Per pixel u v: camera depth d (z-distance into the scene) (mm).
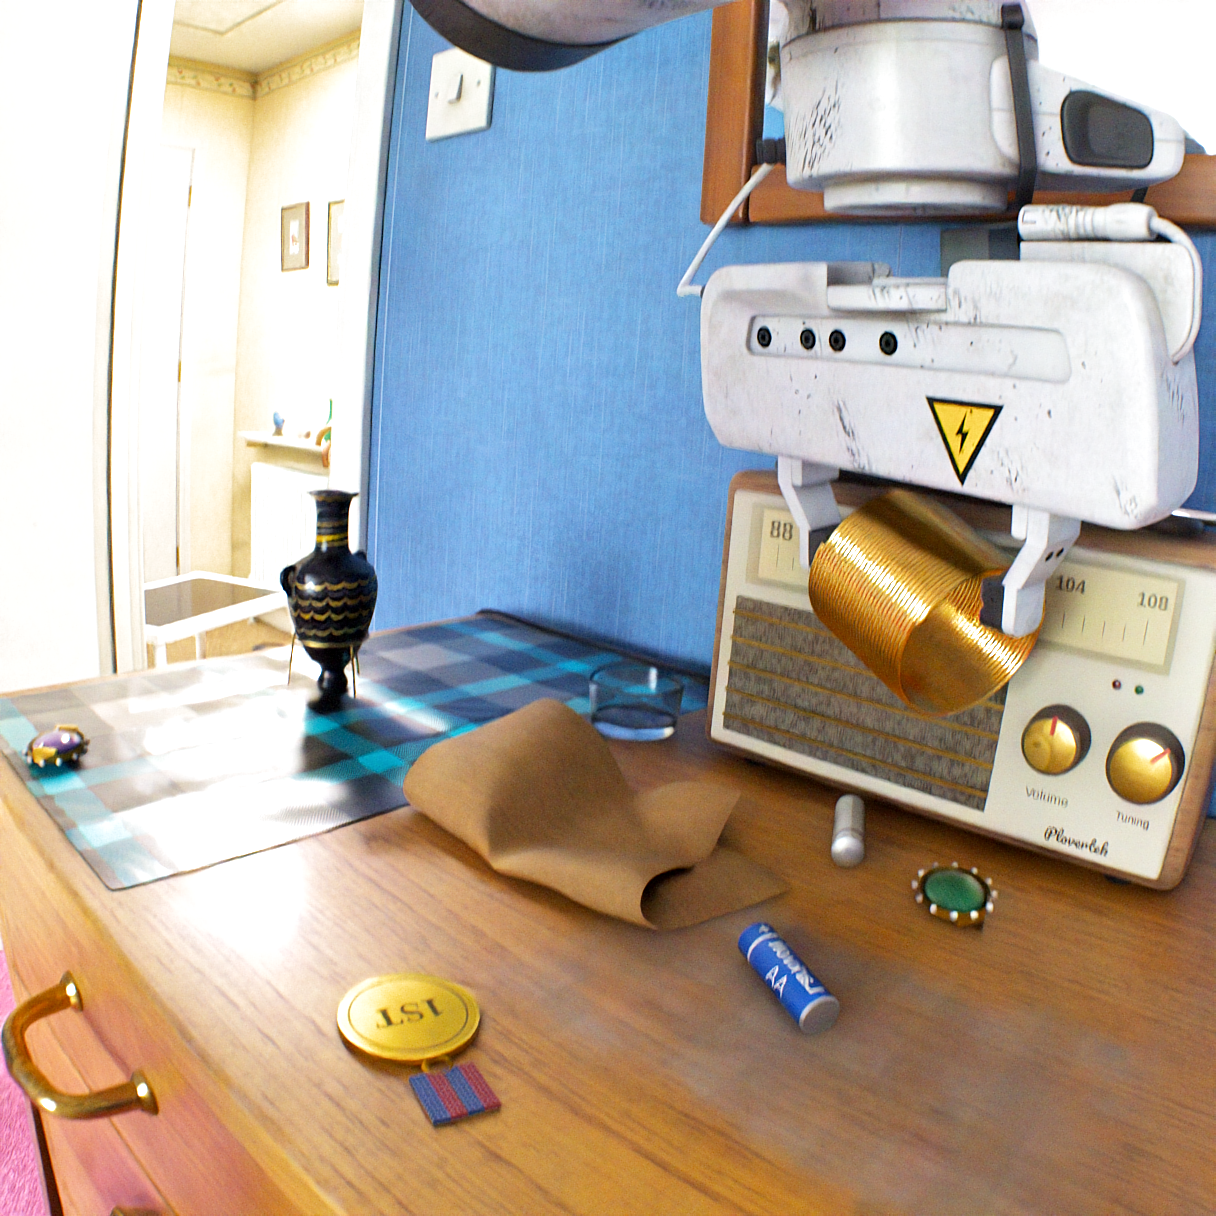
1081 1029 273
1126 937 329
